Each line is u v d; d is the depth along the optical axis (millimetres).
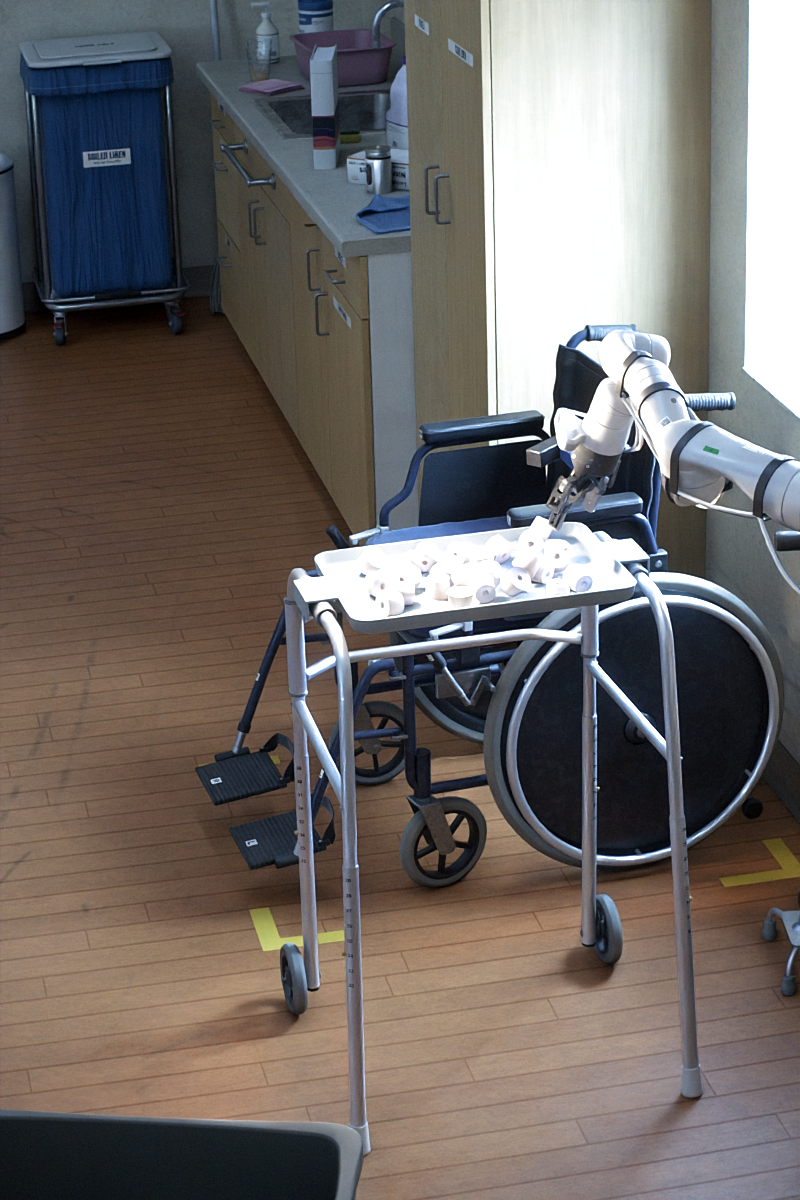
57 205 8141
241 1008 4557
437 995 4578
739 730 4931
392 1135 4179
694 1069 4232
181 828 5197
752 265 5124
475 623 4784
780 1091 4255
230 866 5044
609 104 5165
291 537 6663
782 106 5010
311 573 5131
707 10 5133
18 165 8485
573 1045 4411
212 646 6034
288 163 6631
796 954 4538
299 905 4894
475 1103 4257
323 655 5968
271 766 5163
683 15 5126
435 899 4899
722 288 5281
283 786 5092
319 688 5800
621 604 4716
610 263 5294
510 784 4785
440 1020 4501
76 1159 2724
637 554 4147
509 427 5147
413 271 5926
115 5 8353
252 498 6937
